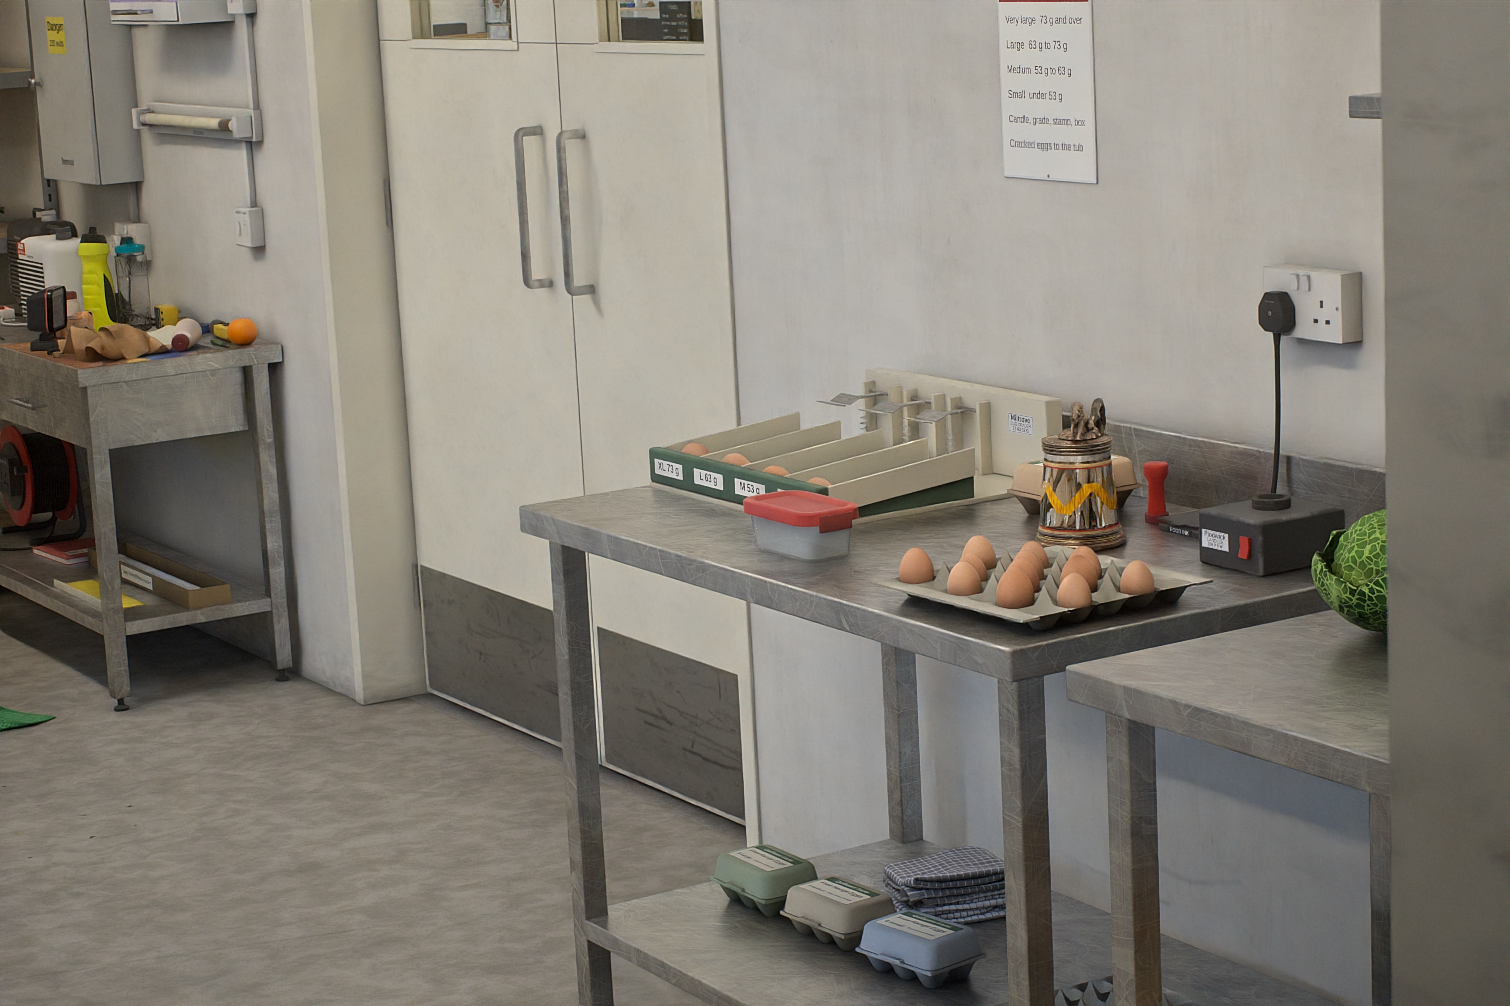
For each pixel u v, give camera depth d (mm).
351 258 6650
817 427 4566
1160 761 4392
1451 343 928
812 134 4938
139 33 7419
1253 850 4242
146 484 7824
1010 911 3595
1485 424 920
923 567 3733
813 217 4970
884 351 4849
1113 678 3317
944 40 4592
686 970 4312
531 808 5954
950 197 4637
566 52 5902
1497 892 944
